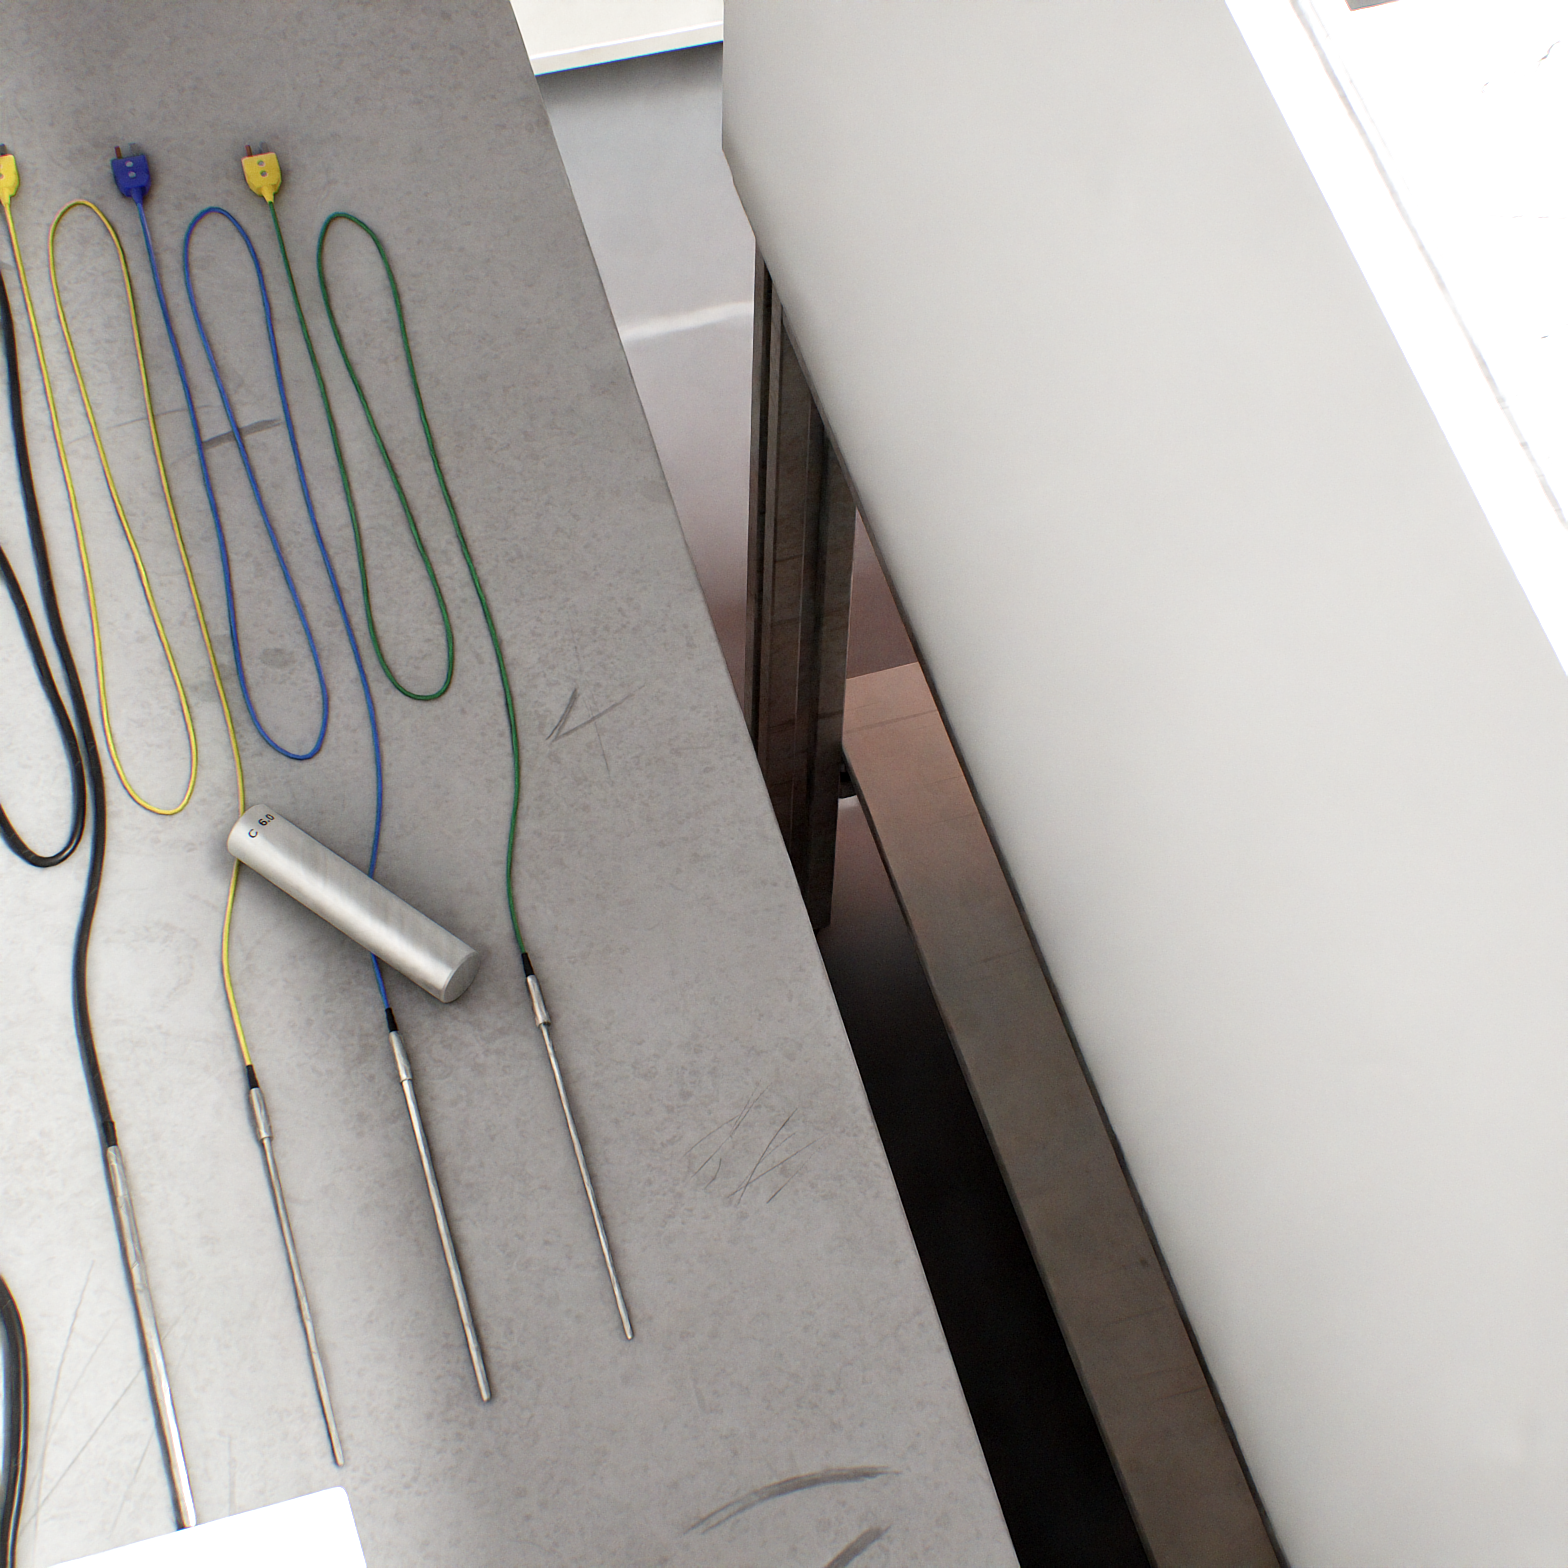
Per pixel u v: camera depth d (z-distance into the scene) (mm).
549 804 1727
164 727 1745
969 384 1643
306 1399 1570
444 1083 1650
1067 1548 2389
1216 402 1327
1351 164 1184
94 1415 1564
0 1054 1653
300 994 1672
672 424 2857
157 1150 1630
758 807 1728
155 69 1961
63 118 1941
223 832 1716
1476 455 1125
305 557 1798
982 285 1584
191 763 1735
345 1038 1661
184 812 1721
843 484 2191
